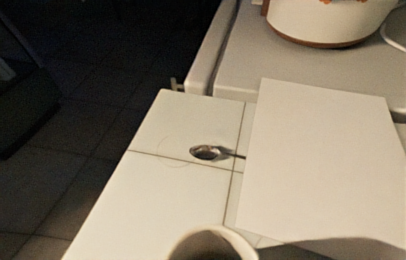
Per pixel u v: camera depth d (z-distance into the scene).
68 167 1.299
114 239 0.287
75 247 0.283
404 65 0.504
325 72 0.497
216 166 0.350
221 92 0.482
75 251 0.281
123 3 2.653
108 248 0.281
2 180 1.261
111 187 0.330
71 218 1.123
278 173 0.330
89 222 0.300
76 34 2.214
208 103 0.440
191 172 0.344
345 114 0.409
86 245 0.284
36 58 1.346
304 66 0.512
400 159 0.355
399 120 0.441
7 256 1.049
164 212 0.307
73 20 2.381
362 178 0.332
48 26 2.287
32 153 1.362
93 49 2.060
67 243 1.057
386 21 0.618
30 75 1.334
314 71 0.500
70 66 1.898
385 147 0.367
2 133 1.254
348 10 0.470
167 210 0.308
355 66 0.508
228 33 0.639
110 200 0.318
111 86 1.743
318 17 0.487
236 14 0.709
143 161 0.357
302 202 0.305
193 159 0.359
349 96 0.439
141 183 0.333
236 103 0.439
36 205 1.169
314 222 0.290
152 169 0.348
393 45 0.547
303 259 0.273
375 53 0.536
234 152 0.367
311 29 0.507
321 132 0.382
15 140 1.316
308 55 0.538
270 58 0.533
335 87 0.466
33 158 1.340
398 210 0.307
